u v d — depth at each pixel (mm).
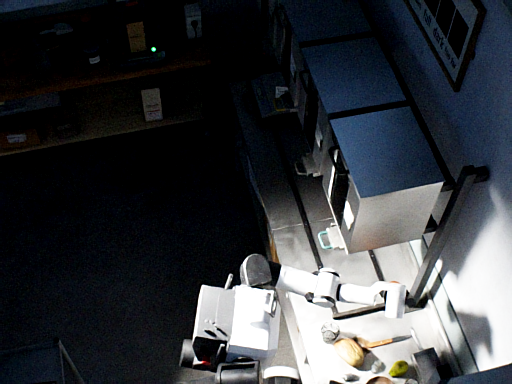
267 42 3497
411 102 2607
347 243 2598
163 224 4301
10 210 4358
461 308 2761
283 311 3688
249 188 4144
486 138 2300
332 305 2531
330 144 2577
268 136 3696
